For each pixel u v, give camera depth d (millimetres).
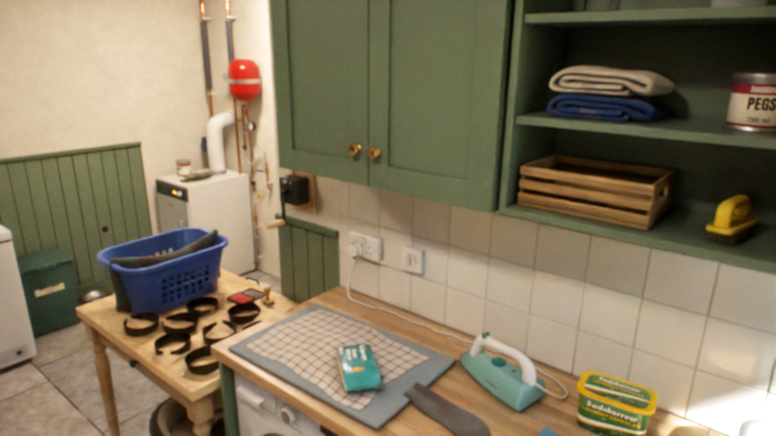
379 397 1442
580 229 1166
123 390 2936
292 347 1681
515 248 1602
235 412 1824
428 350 1671
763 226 1154
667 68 1223
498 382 1455
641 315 1406
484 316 1738
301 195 2105
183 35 4149
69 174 3697
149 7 3902
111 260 2118
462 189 1315
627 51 1269
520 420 1381
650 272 1366
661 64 1229
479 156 1263
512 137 1224
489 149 1241
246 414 1784
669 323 1365
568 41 1350
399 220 1875
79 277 3892
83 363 3182
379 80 1402
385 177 1468
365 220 1983
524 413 1408
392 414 1377
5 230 2937
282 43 1607
